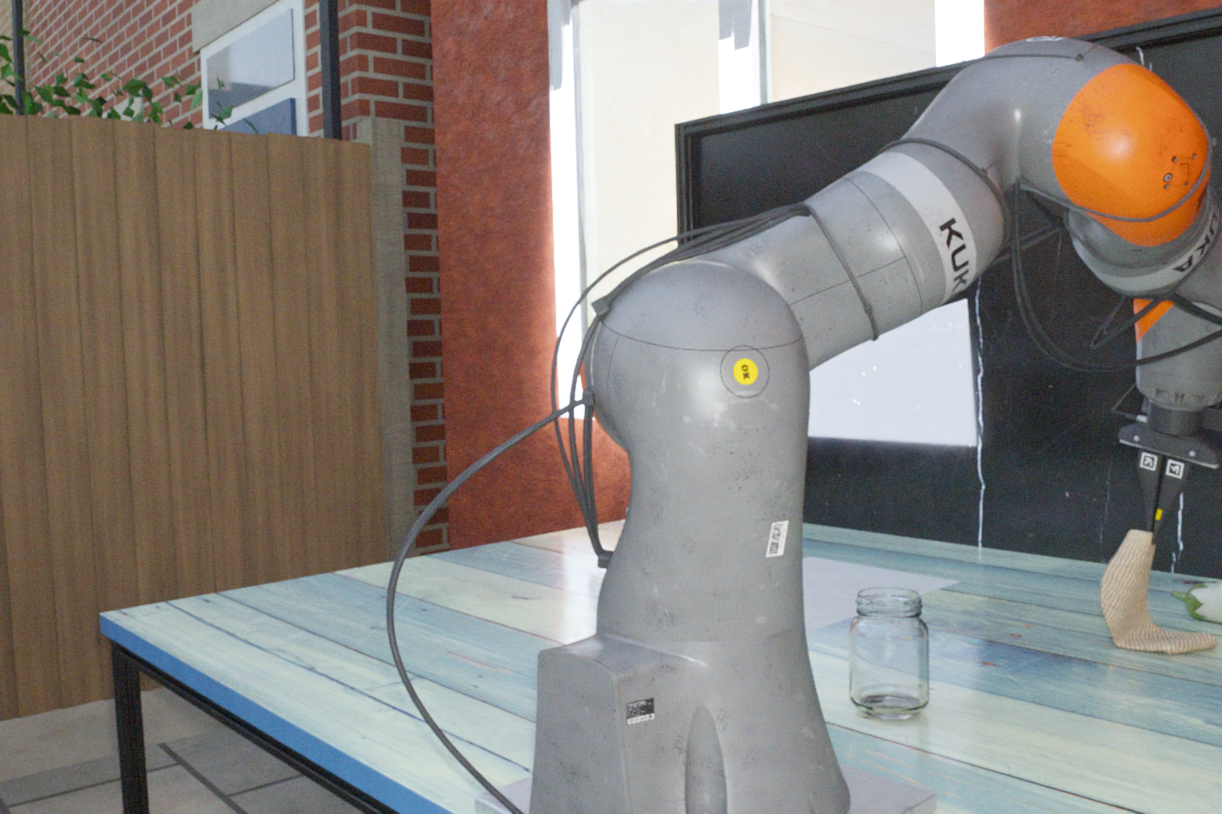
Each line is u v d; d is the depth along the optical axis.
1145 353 1.259
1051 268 1.844
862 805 0.891
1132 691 1.183
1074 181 0.922
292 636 1.511
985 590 1.658
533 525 3.156
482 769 1.030
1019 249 1.018
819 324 0.919
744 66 2.430
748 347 0.791
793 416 0.807
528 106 3.049
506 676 1.311
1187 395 1.234
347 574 1.904
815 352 0.931
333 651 1.434
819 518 2.248
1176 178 0.893
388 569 1.937
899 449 2.094
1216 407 1.314
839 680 1.260
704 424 0.786
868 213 0.874
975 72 0.973
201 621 1.603
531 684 1.279
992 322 1.932
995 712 1.137
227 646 1.468
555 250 2.998
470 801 0.958
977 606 1.567
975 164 0.895
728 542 0.809
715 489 0.796
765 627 0.836
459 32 3.291
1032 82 0.935
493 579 1.836
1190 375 1.224
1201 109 1.645
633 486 0.834
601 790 0.806
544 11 2.967
